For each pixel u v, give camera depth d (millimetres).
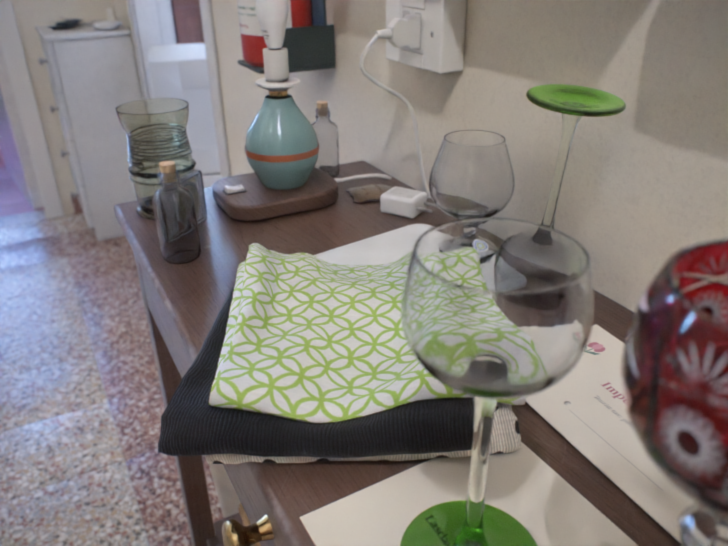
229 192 760
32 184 2866
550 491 374
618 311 557
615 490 377
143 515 1363
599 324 539
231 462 399
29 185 2861
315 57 940
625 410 433
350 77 935
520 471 389
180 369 679
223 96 1530
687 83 471
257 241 693
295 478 388
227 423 390
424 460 400
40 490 1427
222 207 763
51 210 2819
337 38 943
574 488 379
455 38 676
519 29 609
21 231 2706
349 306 499
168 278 619
